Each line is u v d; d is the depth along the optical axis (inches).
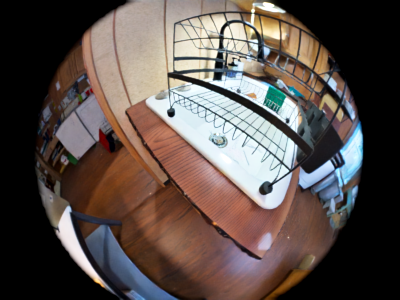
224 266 22.06
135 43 6.65
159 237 29.47
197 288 14.17
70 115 24.88
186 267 22.05
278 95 12.66
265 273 14.56
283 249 21.00
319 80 13.88
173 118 10.62
